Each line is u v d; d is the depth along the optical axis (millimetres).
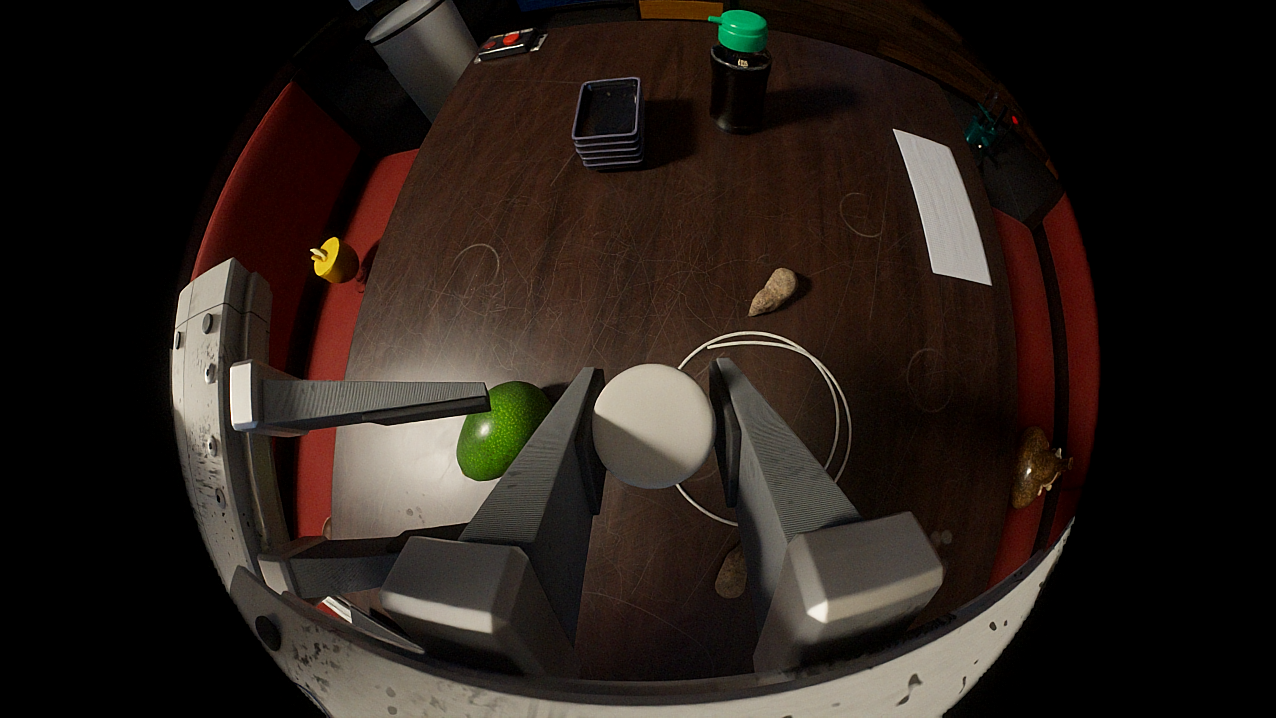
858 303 328
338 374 715
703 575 304
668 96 399
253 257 503
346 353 720
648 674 290
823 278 337
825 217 347
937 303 316
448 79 1068
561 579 53
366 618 304
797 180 358
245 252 475
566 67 433
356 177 815
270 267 563
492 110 433
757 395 76
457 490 345
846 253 338
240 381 59
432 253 398
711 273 351
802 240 346
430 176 423
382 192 798
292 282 643
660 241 363
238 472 59
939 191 335
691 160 376
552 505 54
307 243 666
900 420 304
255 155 402
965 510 275
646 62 416
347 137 686
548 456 63
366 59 810
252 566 51
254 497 63
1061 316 483
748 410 71
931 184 338
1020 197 1012
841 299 331
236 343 67
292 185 561
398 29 732
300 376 750
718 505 314
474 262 386
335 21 1374
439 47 915
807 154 363
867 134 360
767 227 353
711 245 356
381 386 78
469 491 343
